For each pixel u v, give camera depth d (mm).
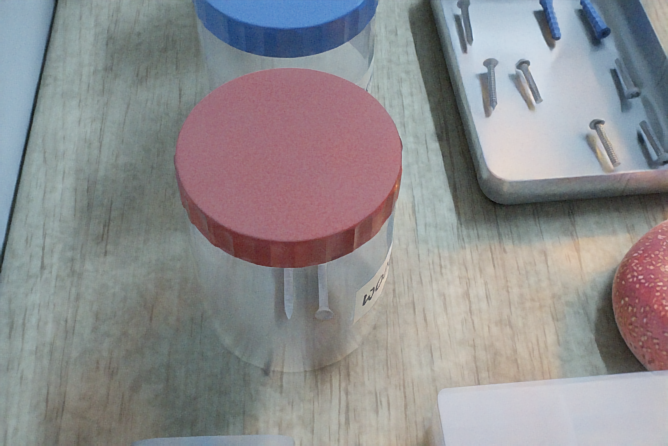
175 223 397
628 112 443
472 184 415
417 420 344
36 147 422
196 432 339
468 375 356
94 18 477
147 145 424
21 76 432
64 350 358
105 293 375
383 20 481
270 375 354
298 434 339
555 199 404
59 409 343
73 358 356
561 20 483
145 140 426
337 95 312
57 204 402
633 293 356
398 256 389
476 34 474
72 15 478
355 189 287
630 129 436
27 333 363
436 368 357
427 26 479
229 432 339
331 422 343
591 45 471
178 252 388
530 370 358
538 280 384
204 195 284
